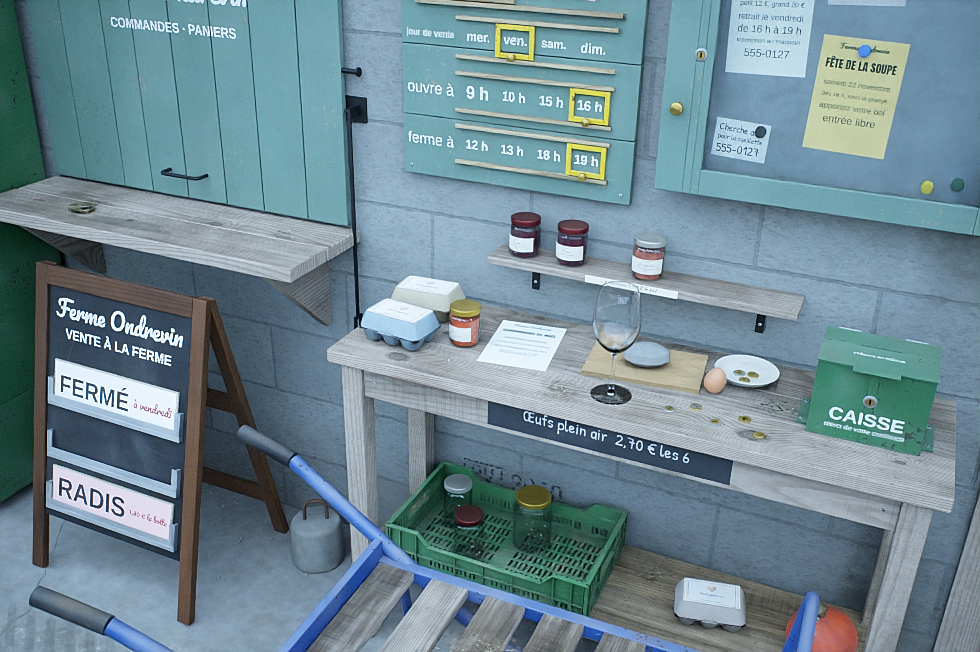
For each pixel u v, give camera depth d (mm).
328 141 2269
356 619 1785
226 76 2320
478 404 1971
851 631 1968
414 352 2049
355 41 2165
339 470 2722
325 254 2237
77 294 2386
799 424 1809
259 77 2280
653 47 1892
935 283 1843
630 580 2243
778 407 1864
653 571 2271
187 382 2289
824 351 1745
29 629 2387
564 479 2401
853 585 2175
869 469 1677
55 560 2625
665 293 1973
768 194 1841
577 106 1981
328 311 2488
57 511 2538
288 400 2698
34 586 2529
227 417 2831
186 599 2391
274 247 2232
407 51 2094
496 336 2122
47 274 2408
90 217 2397
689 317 2087
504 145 2083
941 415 1848
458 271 2290
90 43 2458
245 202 2448
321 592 2531
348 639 1738
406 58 2102
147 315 2306
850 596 2189
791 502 1757
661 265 1992
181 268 2671
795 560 2213
